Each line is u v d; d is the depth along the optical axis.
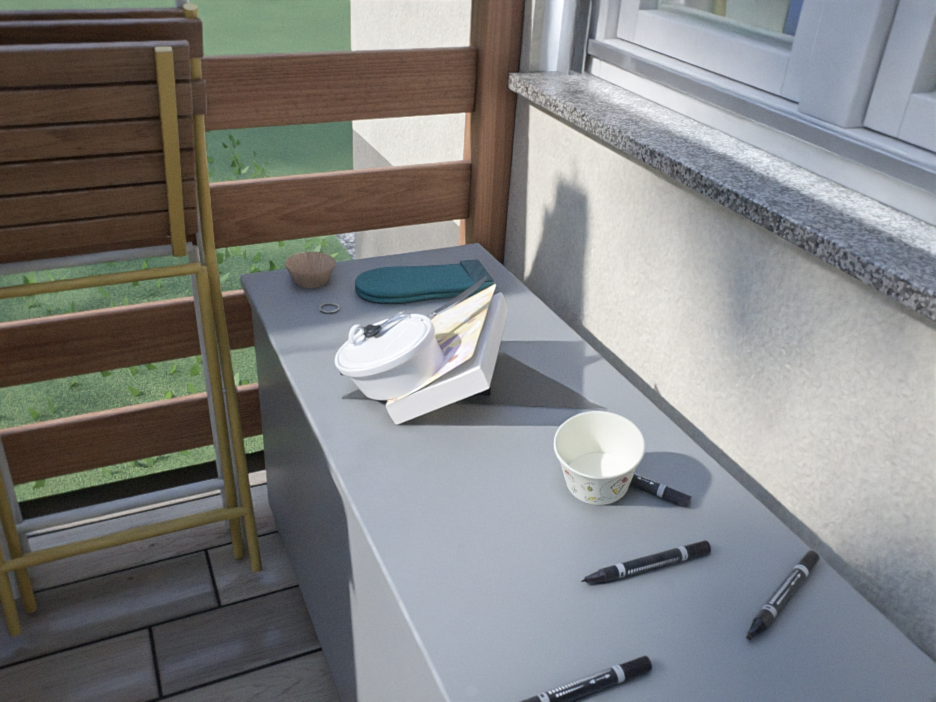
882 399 0.879
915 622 0.889
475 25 1.434
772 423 1.036
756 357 1.042
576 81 1.393
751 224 1.011
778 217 0.915
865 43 0.941
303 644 1.370
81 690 1.276
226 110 1.316
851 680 0.732
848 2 0.952
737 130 1.146
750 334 1.045
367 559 0.920
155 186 1.193
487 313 1.088
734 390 1.090
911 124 0.930
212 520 1.413
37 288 1.193
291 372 1.106
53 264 1.262
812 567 0.836
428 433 1.007
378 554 0.832
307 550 1.270
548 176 1.435
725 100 1.140
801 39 1.048
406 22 1.900
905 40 0.920
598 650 0.745
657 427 1.042
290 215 1.444
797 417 0.996
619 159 1.237
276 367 1.246
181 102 1.099
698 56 1.224
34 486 1.650
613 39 1.396
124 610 1.410
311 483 1.147
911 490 0.865
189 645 1.356
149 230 1.254
